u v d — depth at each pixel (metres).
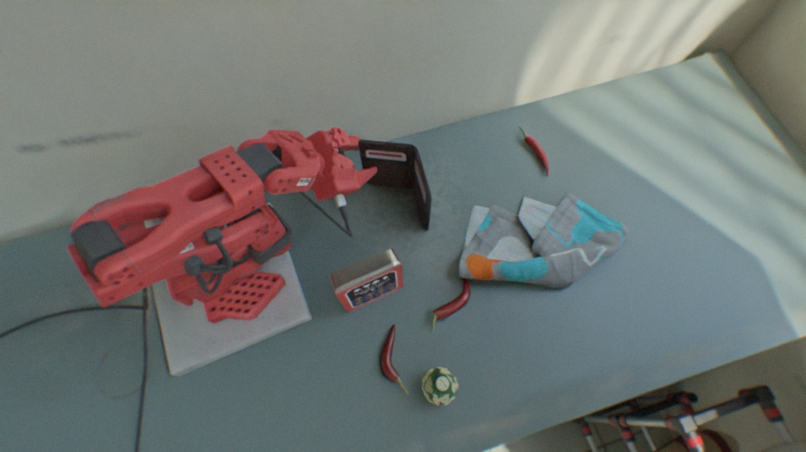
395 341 0.489
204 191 0.364
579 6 0.514
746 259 0.523
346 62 0.481
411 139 0.597
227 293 0.476
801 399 0.777
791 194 0.557
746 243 0.531
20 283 0.520
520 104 0.663
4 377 0.478
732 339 0.486
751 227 0.540
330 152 0.427
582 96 0.623
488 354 0.482
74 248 0.326
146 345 0.478
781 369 0.800
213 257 0.369
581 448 1.194
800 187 0.561
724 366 0.937
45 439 0.453
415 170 0.494
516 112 0.613
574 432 1.210
